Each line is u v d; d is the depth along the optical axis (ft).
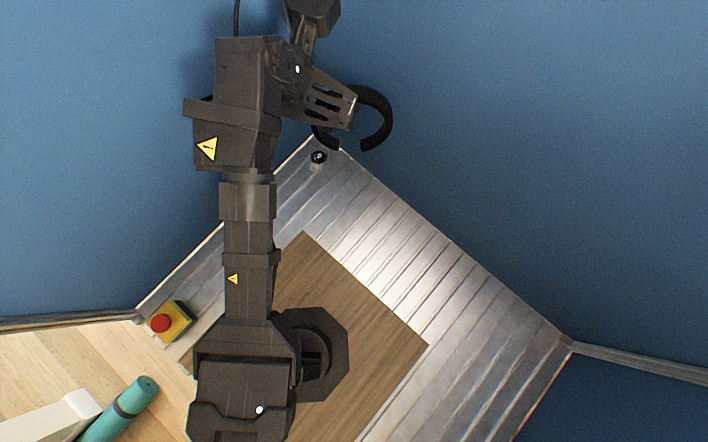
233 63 0.833
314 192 2.699
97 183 1.432
